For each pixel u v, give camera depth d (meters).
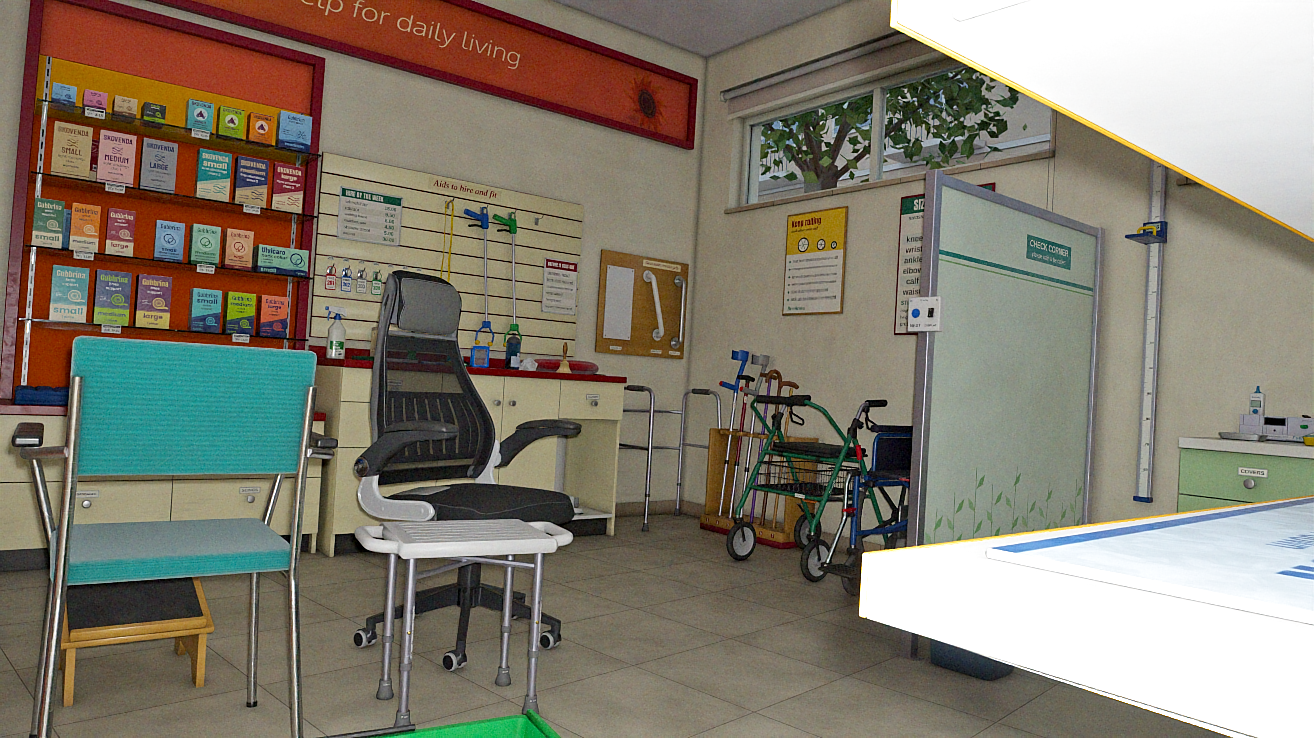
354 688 2.190
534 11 4.820
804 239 4.828
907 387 4.244
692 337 5.572
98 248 3.538
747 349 5.160
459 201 4.544
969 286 2.908
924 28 0.404
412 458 2.634
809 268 4.786
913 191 4.281
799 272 4.844
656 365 5.421
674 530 4.882
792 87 4.939
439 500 2.445
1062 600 0.324
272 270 3.745
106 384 1.451
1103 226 3.525
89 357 1.429
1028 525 3.191
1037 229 3.184
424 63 4.406
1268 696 0.269
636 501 5.346
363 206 4.223
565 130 4.966
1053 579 0.361
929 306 2.704
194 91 3.747
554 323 4.924
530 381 4.249
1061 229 3.297
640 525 4.985
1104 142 3.540
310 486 3.697
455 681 2.288
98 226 3.336
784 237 4.970
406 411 2.627
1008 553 0.394
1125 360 3.426
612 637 2.770
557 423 2.827
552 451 4.337
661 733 2.027
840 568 3.363
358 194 4.206
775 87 5.049
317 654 2.429
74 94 3.274
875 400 3.981
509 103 4.737
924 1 0.388
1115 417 3.444
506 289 4.729
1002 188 3.897
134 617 2.082
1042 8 0.375
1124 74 0.443
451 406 2.797
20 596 2.788
